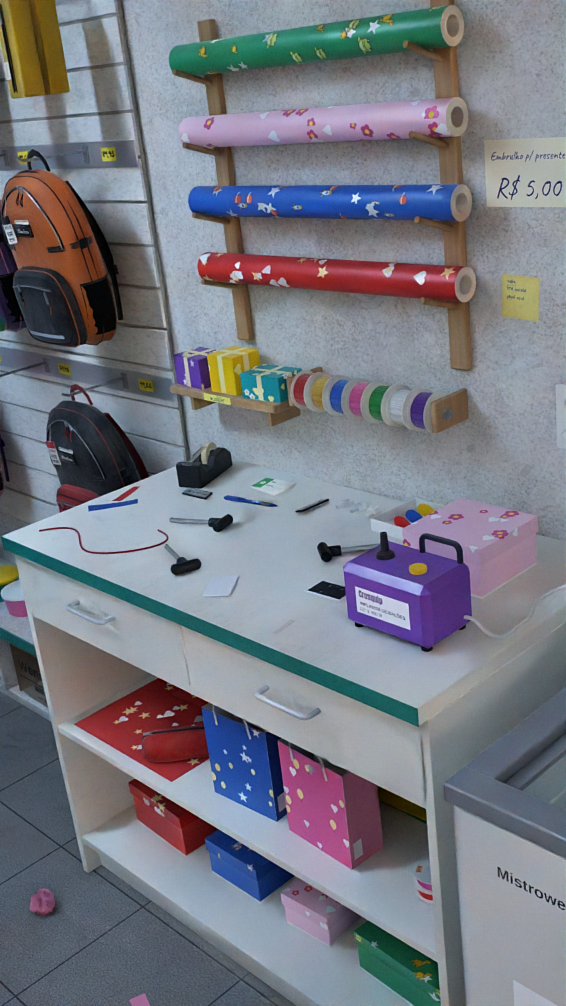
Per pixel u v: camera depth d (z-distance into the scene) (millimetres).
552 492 2029
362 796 1962
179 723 2494
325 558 2049
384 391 2130
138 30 2416
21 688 3439
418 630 1696
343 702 1726
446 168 1936
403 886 1931
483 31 1815
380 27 1864
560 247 1847
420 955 2071
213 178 2402
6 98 2828
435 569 1718
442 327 2085
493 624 1773
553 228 1844
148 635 2094
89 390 3026
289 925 2308
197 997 2297
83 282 2563
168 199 2535
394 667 1684
